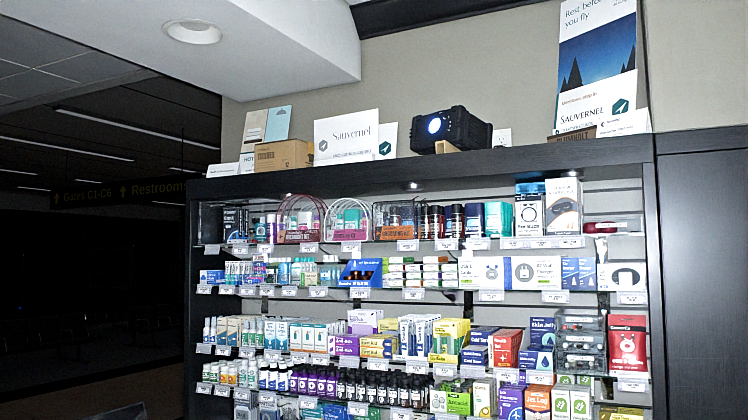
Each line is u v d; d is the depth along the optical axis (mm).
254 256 2064
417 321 1763
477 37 1993
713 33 1350
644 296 1661
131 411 1495
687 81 1370
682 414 1328
